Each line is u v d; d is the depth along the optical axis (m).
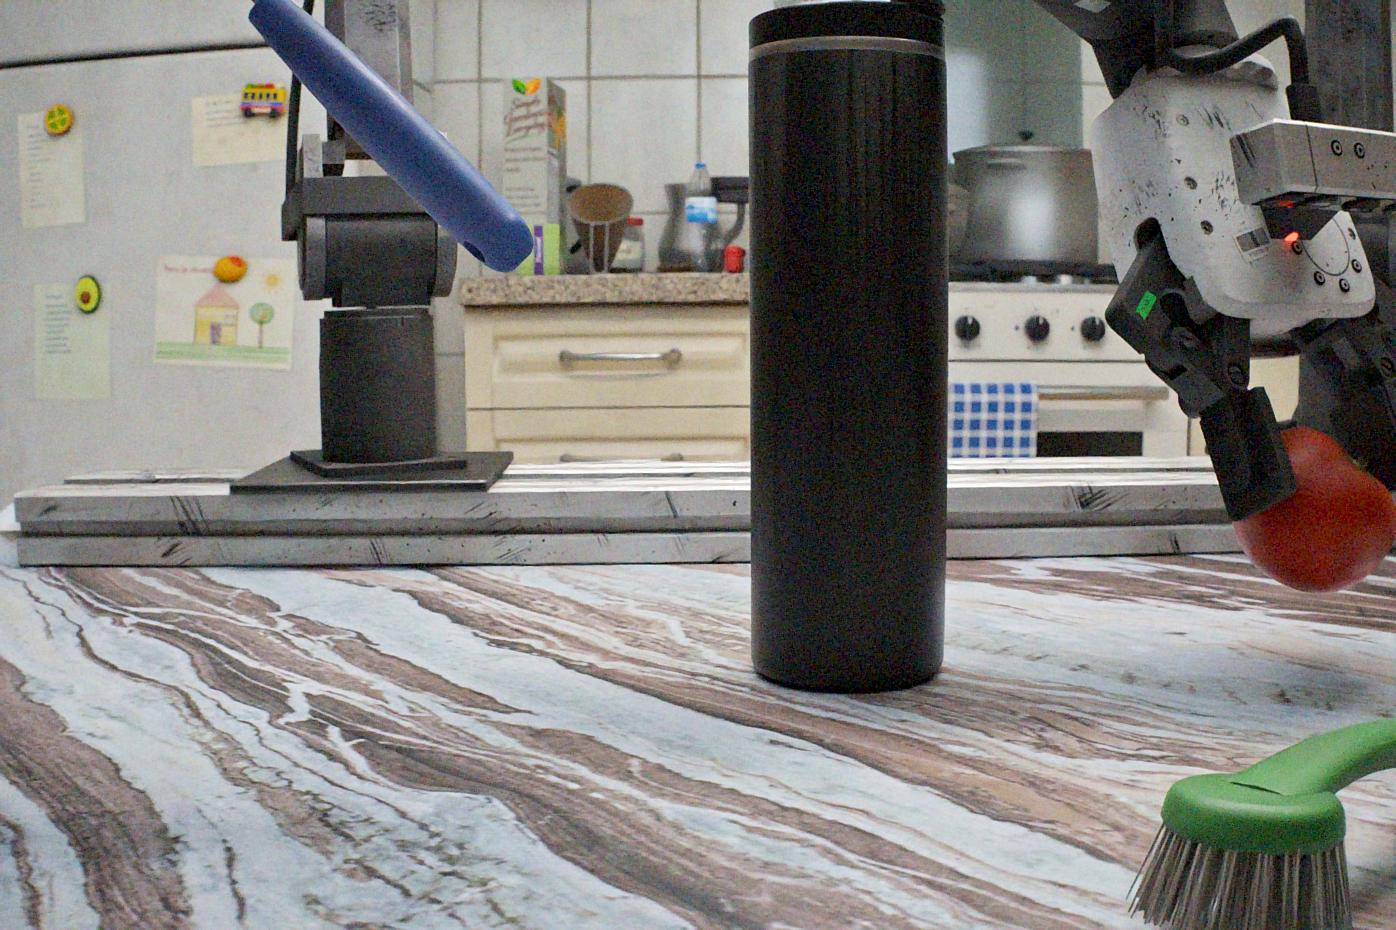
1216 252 0.515
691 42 2.707
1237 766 0.439
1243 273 0.516
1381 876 0.346
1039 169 2.422
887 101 0.506
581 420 2.212
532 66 2.708
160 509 0.772
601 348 2.202
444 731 0.489
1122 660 0.573
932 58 0.515
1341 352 0.815
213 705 0.515
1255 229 0.524
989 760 0.455
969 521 0.794
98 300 2.052
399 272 0.798
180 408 2.083
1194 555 0.793
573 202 2.369
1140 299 0.512
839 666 0.530
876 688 0.534
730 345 2.206
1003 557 0.791
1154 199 0.529
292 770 0.445
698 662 0.581
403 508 0.776
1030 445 2.120
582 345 2.203
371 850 0.381
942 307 0.532
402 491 0.765
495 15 2.694
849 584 0.526
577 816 0.410
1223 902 0.297
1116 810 0.406
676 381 2.207
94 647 0.596
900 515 0.526
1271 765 0.324
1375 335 0.548
